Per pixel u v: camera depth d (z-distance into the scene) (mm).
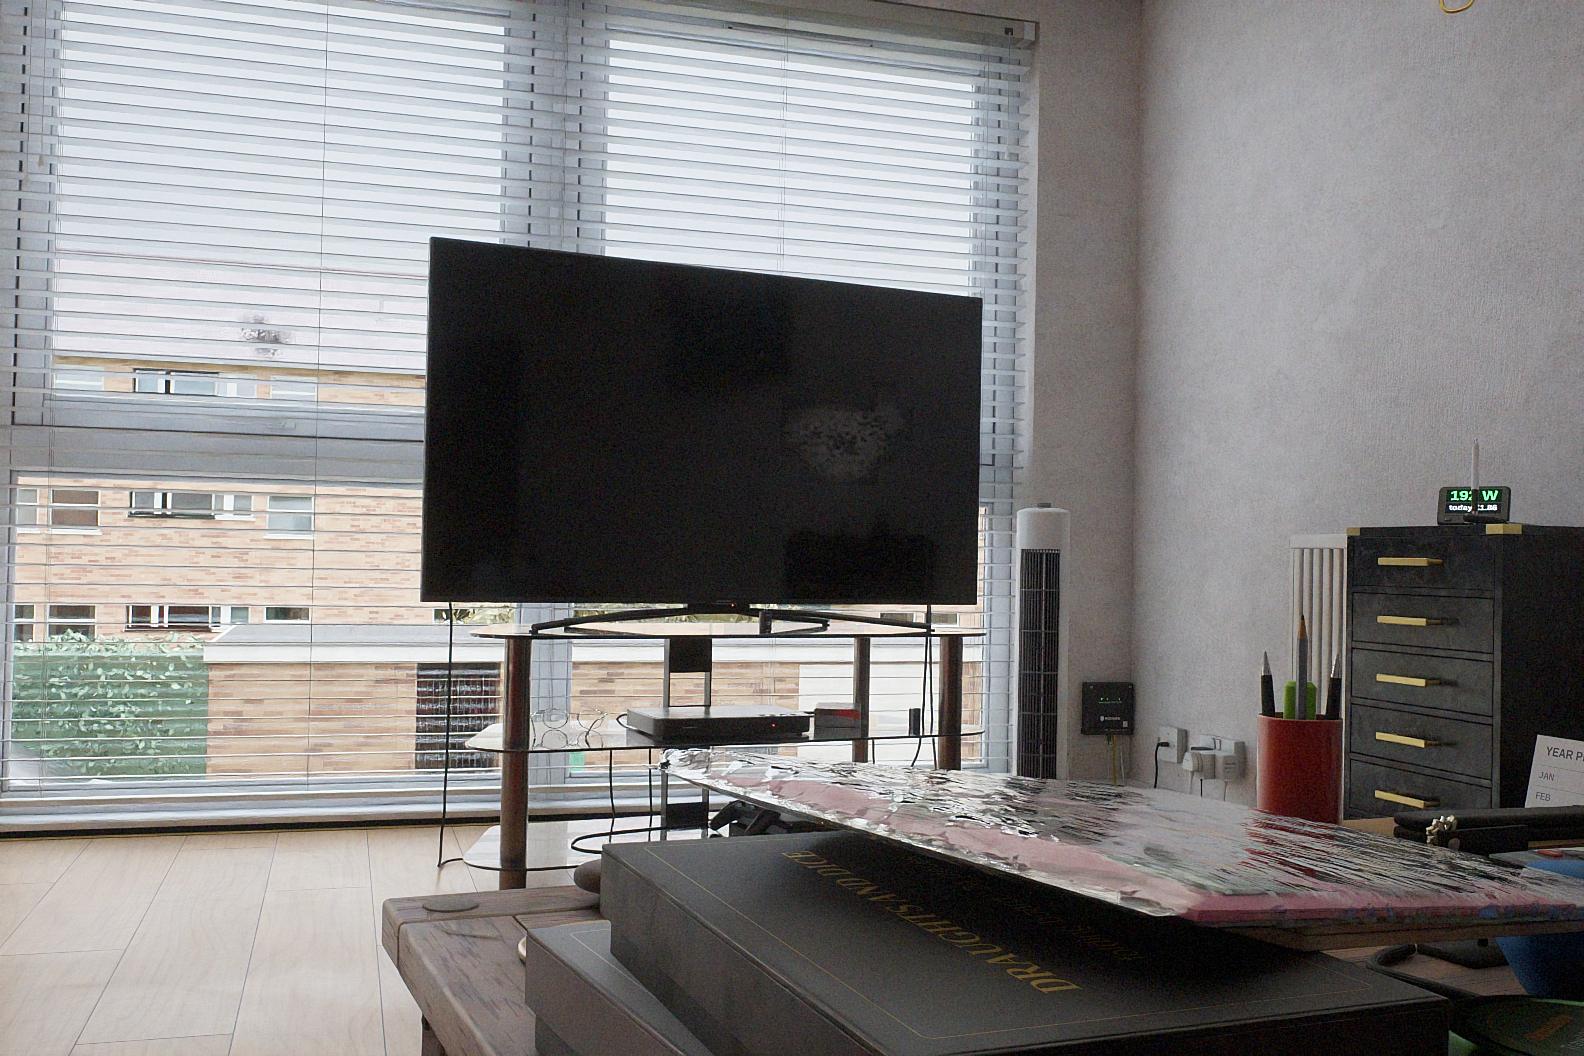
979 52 3963
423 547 2765
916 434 3228
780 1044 415
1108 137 4016
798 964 428
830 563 3134
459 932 815
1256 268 3507
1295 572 3189
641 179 3685
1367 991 413
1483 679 2247
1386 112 3079
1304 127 3343
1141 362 4004
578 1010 570
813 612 3116
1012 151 3986
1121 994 405
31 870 2912
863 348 3173
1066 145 3979
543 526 2863
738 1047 456
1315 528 3270
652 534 2960
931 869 563
